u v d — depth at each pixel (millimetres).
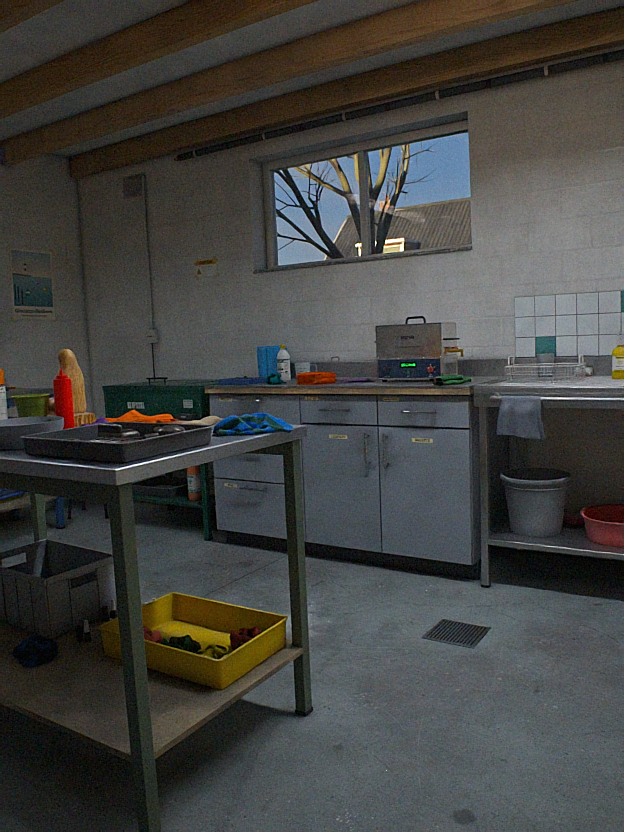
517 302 3402
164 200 4603
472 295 3530
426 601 2909
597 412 3258
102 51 3075
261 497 3660
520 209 3349
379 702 2109
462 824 1544
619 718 1937
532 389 2805
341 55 3082
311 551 3620
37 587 2147
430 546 3155
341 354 3991
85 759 1860
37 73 3335
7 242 4579
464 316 3566
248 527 3732
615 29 2957
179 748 1903
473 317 3540
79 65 3166
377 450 3251
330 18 2996
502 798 1626
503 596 2918
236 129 4133
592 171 3148
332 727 1981
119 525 1437
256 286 4266
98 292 5053
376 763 1797
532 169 3295
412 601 2917
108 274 4974
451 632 2585
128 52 2988
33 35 2991
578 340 3262
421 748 1854
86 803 1671
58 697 1777
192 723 1634
